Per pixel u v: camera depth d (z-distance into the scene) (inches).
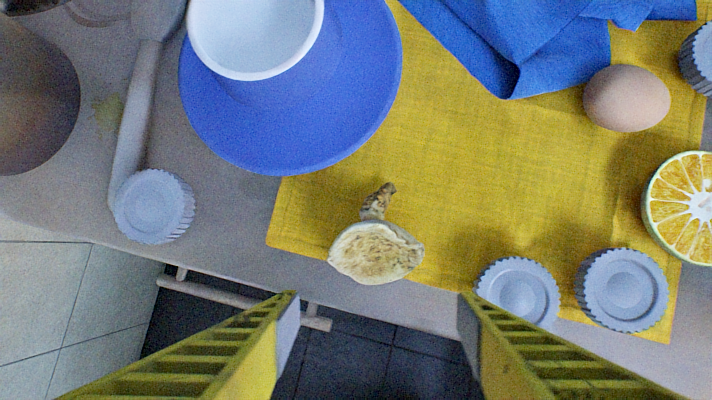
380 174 12.98
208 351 4.19
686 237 11.14
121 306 40.59
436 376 43.73
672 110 12.69
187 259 13.07
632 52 12.99
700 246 11.10
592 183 12.55
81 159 13.73
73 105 13.63
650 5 12.81
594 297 10.92
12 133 11.97
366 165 13.04
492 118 12.99
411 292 12.52
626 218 12.35
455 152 12.93
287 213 12.99
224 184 13.32
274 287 12.79
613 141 12.66
